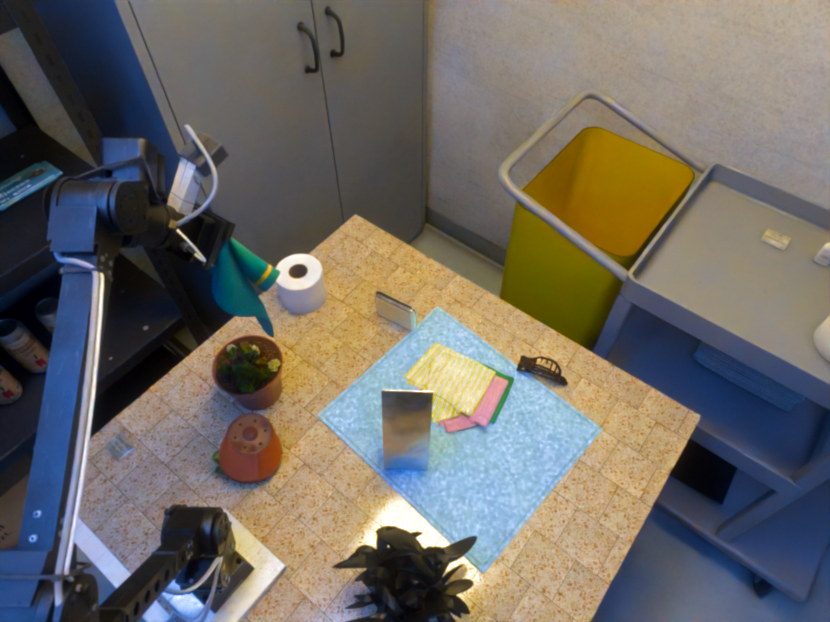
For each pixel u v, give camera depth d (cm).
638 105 157.7
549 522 110.1
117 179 67.0
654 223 158.5
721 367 149.0
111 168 68.1
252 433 108.2
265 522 110.1
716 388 148.4
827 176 139.3
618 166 154.1
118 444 117.9
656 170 147.7
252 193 155.0
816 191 143.0
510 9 163.5
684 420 122.3
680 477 171.4
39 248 118.9
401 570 94.6
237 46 128.1
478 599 102.4
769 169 146.7
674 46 142.1
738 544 160.9
